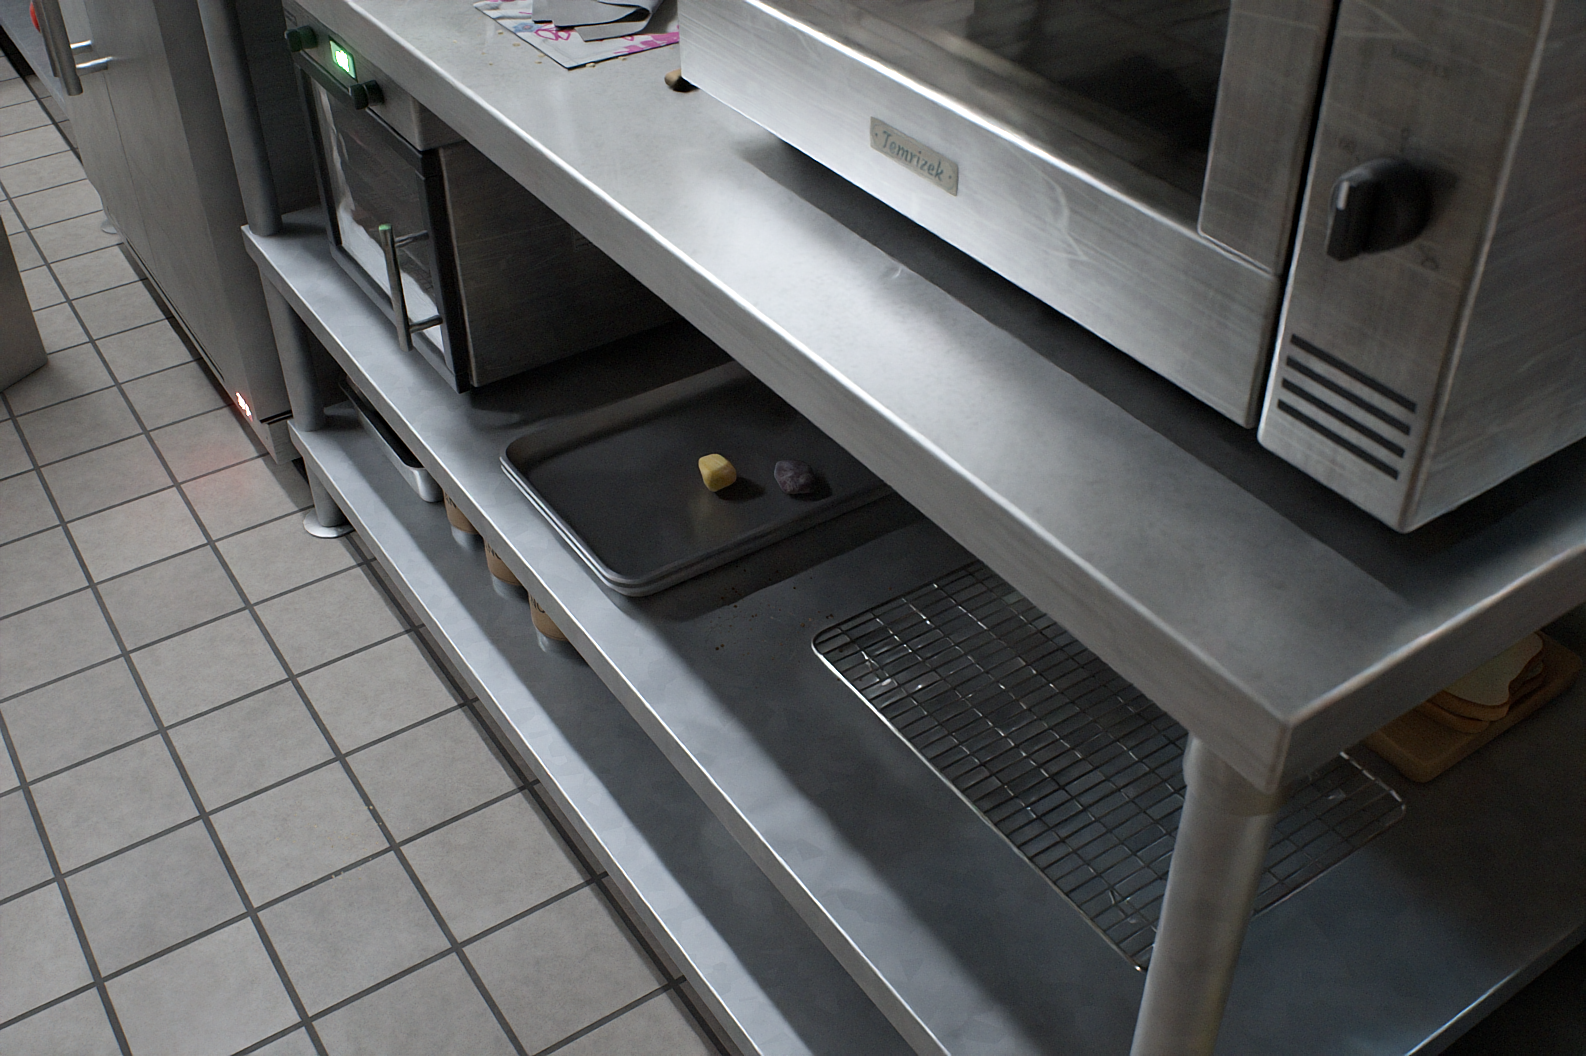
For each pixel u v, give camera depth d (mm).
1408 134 529
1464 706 1155
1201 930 712
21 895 1632
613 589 1339
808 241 854
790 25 828
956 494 694
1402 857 1099
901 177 791
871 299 803
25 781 1762
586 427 1493
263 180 1822
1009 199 725
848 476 1444
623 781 1543
